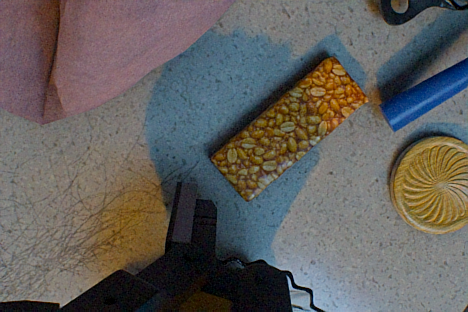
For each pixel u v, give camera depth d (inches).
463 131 17.26
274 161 15.92
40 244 15.74
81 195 15.82
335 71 16.03
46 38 15.02
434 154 16.81
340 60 16.62
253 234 16.54
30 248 15.71
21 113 14.84
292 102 15.88
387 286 17.19
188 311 5.59
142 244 16.12
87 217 15.87
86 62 13.15
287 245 16.70
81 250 15.90
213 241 6.23
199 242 6.18
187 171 16.19
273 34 16.31
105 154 15.85
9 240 15.62
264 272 5.39
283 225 16.65
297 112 15.94
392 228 17.12
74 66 13.31
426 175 16.80
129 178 15.97
